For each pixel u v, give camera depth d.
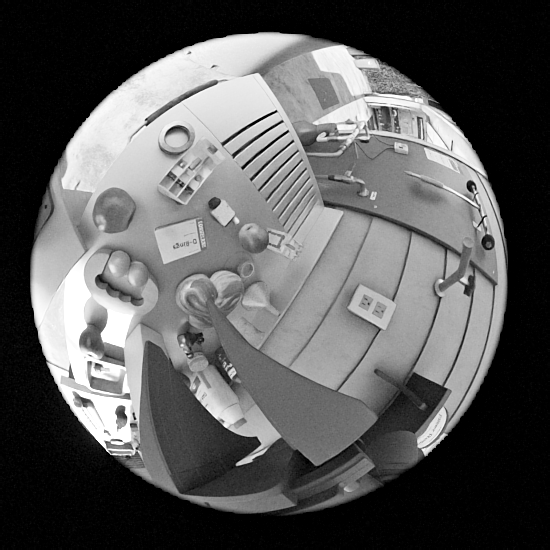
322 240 0.445
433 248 0.245
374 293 0.281
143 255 0.174
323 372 0.309
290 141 0.263
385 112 1.906
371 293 0.285
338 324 0.342
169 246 0.180
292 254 0.347
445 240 0.202
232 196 0.246
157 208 0.163
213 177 0.203
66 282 0.062
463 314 0.126
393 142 0.412
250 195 0.271
